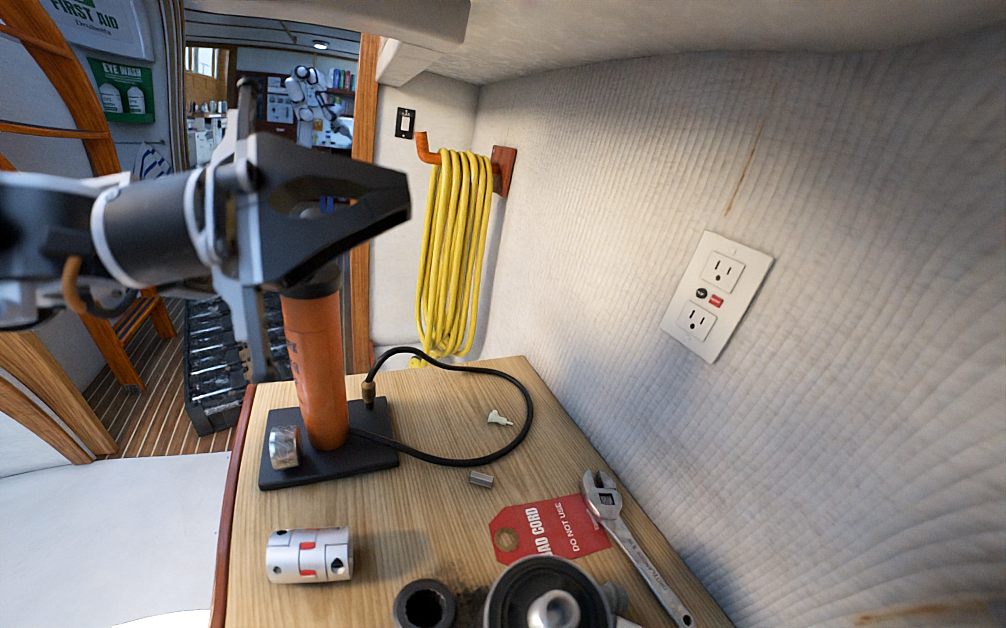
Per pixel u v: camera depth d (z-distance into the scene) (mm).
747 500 242
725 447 265
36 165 719
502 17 305
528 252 569
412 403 430
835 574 165
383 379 458
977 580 118
